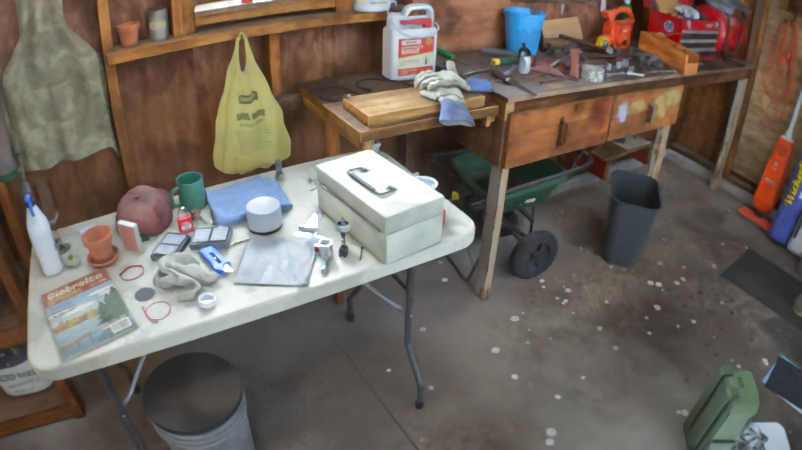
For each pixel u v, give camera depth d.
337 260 1.308
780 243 2.676
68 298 1.111
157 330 1.064
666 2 2.590
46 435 1.511
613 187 2.437
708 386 1.513
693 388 1.829
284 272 1.252
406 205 1.273
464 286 2.386
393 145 2.480
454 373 1.945
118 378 1.804
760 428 1.594
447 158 2.700
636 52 2.463
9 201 1.424
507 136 1.871
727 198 3.186
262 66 1.955
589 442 1.653
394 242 1.277
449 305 2.275
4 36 1.342
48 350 0.970
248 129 1.820
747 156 3.077
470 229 1.442
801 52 2.483
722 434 1.414
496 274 2.464
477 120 1.975
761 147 2.957
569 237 2.739
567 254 2.609
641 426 1.695
